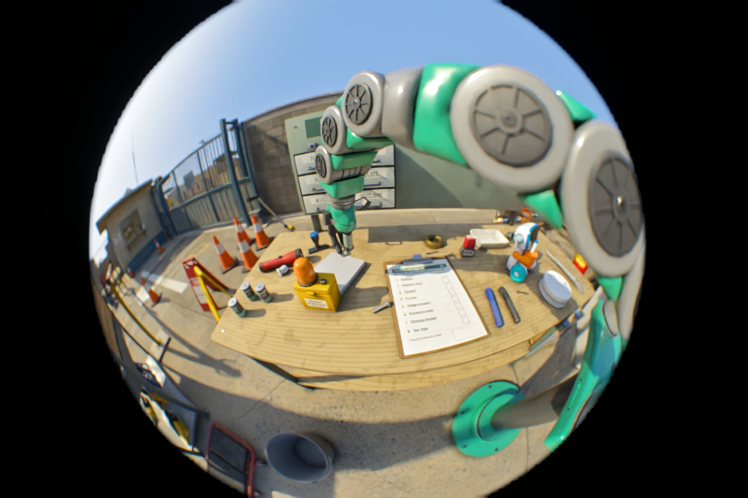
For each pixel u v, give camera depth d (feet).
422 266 1.730
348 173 0.879
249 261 5.825
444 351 0.972
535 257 1.189
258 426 1.551
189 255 7.419
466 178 1.930
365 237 2.329
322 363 0.977
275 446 1.016
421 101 0.280
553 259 1.379
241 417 1.594
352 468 1.055
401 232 2.372
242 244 5.501
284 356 1.003
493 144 0.205
